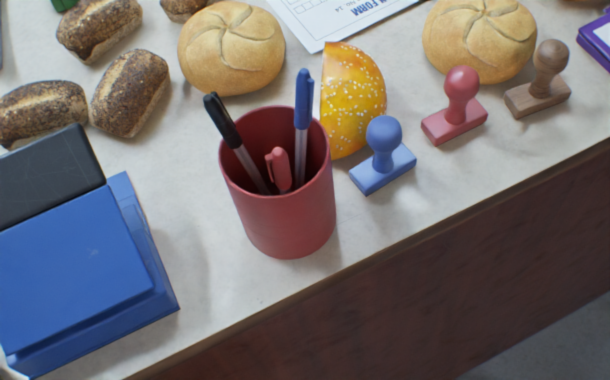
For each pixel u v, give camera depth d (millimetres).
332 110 481
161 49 591
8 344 400
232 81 527
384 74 554
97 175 422
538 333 1293
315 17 593
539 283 888
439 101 533
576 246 810
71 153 422
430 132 500
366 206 486
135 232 450
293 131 441
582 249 843
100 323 417
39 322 405
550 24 569
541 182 509
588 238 806
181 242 483
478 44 506
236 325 449
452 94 464
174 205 501
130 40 601
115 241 418
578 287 1080
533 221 625
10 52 607
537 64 474
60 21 575
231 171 433
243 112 544
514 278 788
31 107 514
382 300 601
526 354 1273
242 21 539
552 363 1259
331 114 481
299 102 386
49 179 418
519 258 718
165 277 451
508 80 539
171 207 500
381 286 565
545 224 654
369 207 486
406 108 532
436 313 744
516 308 959
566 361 1258
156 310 438
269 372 616
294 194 383
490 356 1243
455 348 988
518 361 1267
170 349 440
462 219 492
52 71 588
